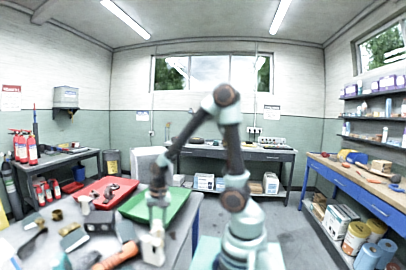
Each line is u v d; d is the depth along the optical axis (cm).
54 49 170.9
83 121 253.0
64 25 172.3
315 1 135.0
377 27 109.8
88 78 253.1
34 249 31.8
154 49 291.7
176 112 297.4
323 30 191.5
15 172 124.0
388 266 54.3
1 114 106.4
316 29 194.4
